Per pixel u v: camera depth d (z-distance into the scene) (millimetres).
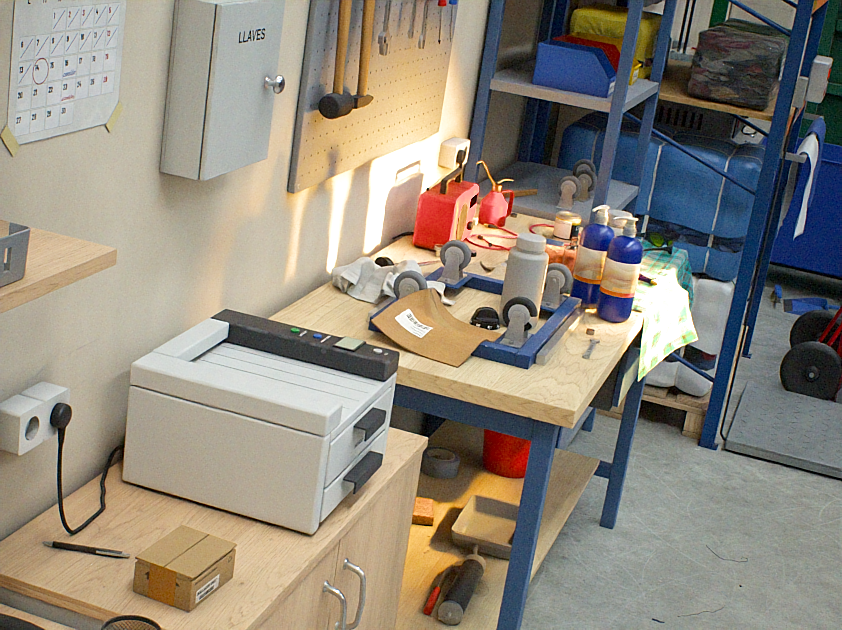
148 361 2347
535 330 3168
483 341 2943
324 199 3193
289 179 2957
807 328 6149
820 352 5627
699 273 5134
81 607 2032
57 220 2116
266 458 2300
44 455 2246
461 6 3855
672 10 4586
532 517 2847
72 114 2081
